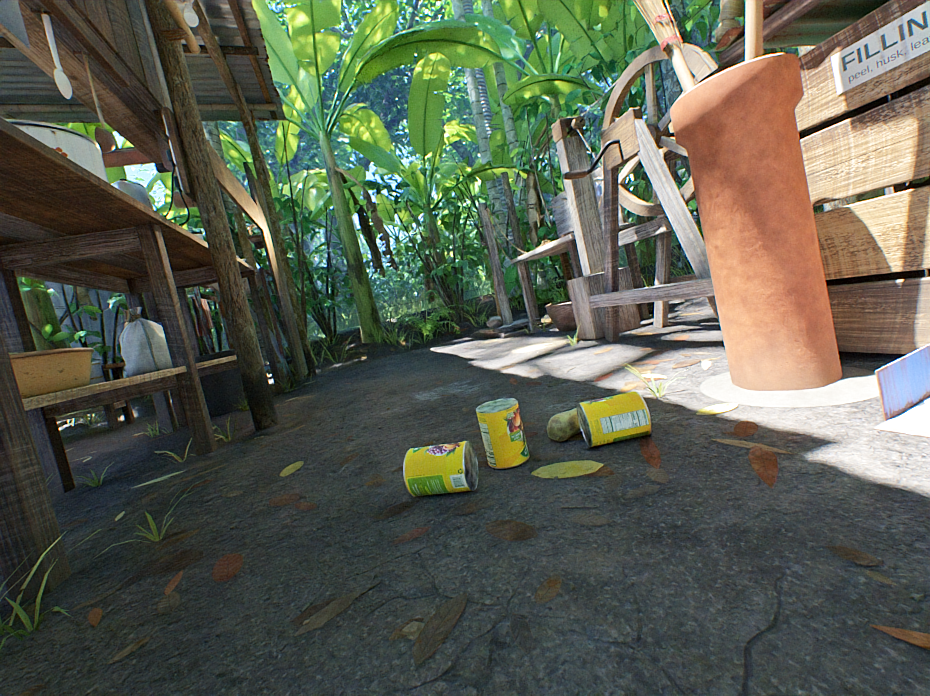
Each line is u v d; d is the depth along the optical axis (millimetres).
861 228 760
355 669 350
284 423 1507
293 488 823
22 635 516
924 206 674
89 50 1139
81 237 1244
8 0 889
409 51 4079
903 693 243
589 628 338
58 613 549
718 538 409
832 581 330
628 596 362
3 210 991
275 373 2561
